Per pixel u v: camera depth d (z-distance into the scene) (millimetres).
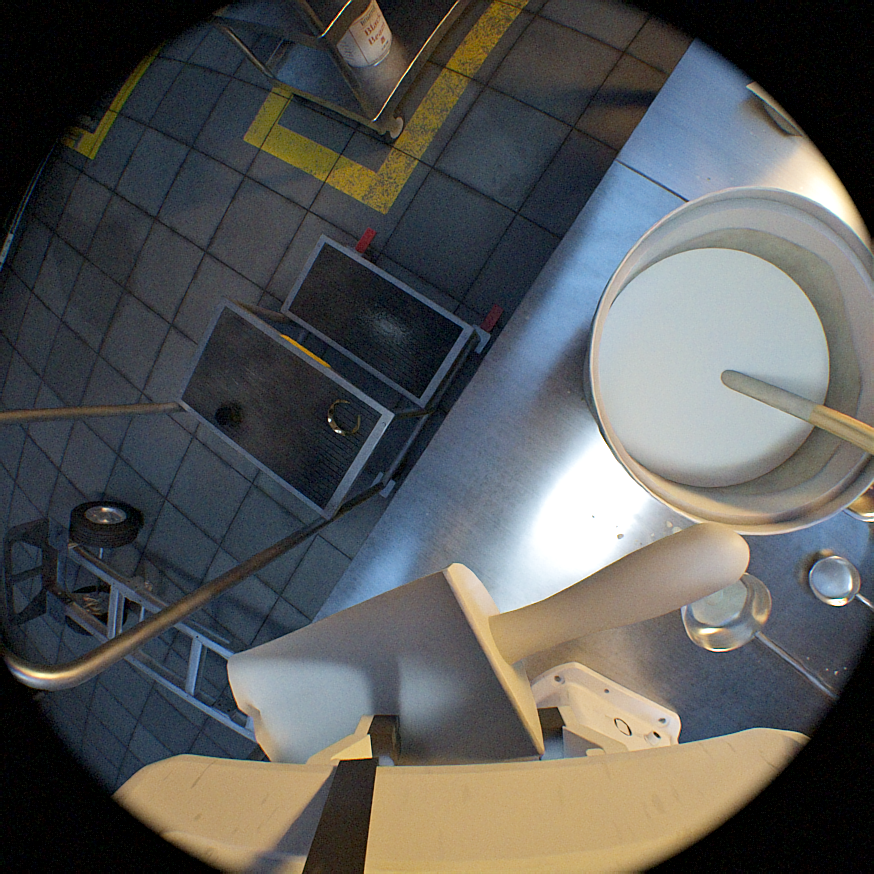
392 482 1221
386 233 1259
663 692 441
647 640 439
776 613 405
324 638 173
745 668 417
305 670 182
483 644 132
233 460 1469
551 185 1138
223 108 1340
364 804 90
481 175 1178
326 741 177
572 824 84
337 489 844
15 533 1234
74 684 338
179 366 1482
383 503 1356
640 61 1034
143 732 1783
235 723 1265
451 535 477
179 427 1510
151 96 1407
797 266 264
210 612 1574
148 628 433
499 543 466
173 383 1496
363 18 882
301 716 185
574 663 458
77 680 341
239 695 185
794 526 231
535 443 445
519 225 1171
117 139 1462
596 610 130
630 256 248
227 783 104
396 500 488
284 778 107
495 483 459
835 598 383
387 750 144
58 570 1448
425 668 174
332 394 819
